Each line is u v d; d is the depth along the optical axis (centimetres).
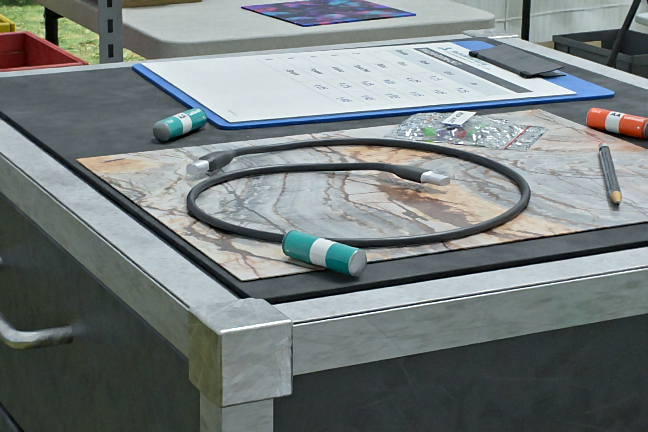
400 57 140.1
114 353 94.7
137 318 90.5
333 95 125.9
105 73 134.5
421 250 90.9
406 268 88.4
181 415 86.0
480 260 89.8
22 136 115.5
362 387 84.0
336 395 83.4
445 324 85.1
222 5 290.2
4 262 113.9
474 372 86.9
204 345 80.8
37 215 104.9
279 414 82.2
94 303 97.0
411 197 100.7
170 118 113.8
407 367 84.9
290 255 88.7
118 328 93.6
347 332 82.6
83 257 97.4
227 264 88.2
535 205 99.4
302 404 82.7
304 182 103.7
